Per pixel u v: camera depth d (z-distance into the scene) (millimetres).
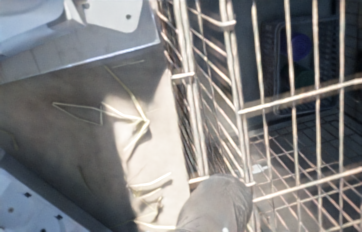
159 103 399
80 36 345
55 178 410
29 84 362
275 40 1057
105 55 357
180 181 447
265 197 528
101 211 441
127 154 417
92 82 374
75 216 411
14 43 211
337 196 1602
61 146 396
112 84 379
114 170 422
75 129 391
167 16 1102
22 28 182
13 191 366
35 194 381
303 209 1592
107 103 387
